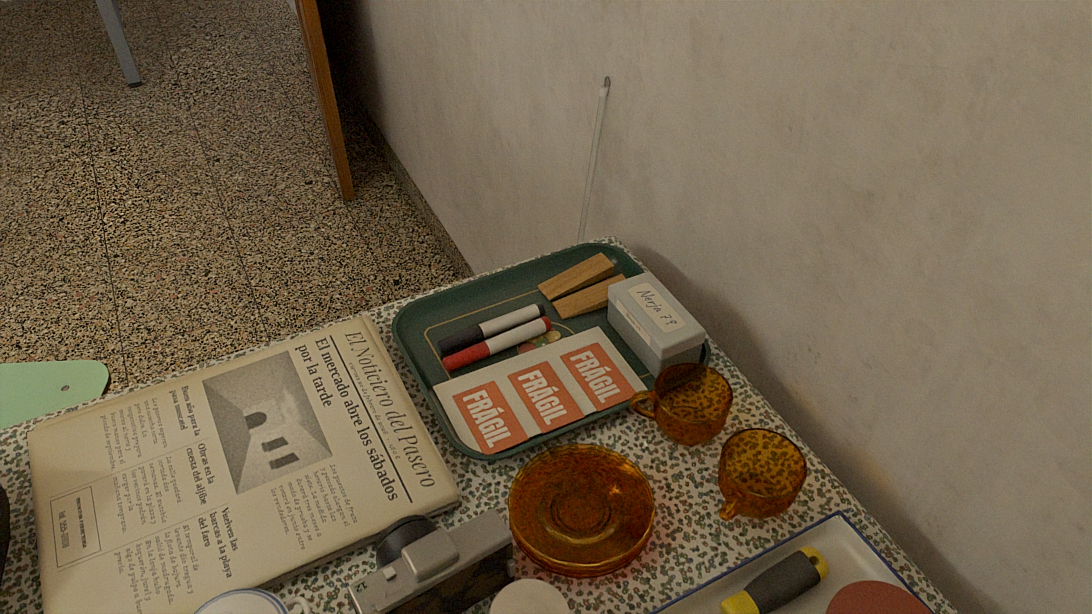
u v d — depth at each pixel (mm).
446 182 2016
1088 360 579
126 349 1952
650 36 968
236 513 749
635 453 821
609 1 1029
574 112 1224
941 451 742
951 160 632
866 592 664
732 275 968
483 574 677
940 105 626
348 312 2047
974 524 732
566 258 1031
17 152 2591
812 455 818
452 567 644
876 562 715
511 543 673
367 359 891
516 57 1361
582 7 1098
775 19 763
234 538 730
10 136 2662
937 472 755
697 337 864
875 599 660
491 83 1509
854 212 748
